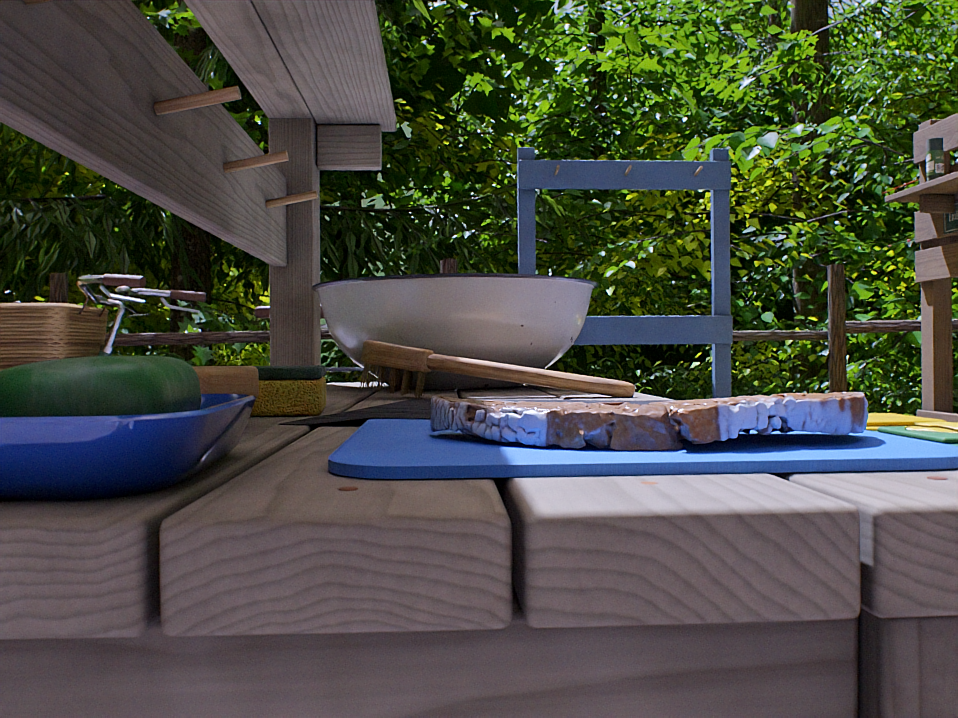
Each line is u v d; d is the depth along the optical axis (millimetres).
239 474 288
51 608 192
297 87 948
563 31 14378
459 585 197
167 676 213
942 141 2542
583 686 219
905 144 5646
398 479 254
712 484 237
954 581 204
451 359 710
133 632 194
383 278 798
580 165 2777
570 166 2775
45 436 207
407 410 559
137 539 194
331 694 216
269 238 953
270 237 959
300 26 765
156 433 215
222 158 747
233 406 267
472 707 217
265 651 215
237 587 195
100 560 193
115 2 498
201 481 250
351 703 216
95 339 2452
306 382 513
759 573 201
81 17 450
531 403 352
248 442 361
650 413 287
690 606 200
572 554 199
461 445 308
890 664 214
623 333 2783
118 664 213
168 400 248
